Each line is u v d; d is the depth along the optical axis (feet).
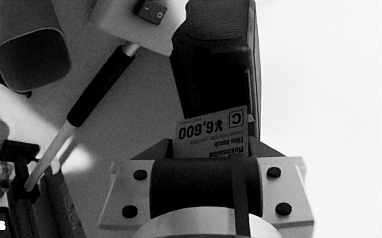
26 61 0.989
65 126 1.254
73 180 1.597
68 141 1.652
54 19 0.868
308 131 0.942
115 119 1.442
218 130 0.623
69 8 1.148
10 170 2.161
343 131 0.879
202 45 0.584
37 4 0.881
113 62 1.098
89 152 1.533
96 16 0.810
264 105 1.036
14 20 0.828
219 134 0.617
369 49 0.849
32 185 1.430
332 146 0.894
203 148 0.616
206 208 0.359
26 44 1.025
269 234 0.352
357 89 0.864
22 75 0.955
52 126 1.598
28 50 1.014
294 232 0.381
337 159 0.881
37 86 0.946
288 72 0.997
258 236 0.336
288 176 0.463
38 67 0.983
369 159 0.825
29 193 1.459
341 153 0.876
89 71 1.436
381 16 0.830
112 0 0.791
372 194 0.807
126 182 0.470
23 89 0.931
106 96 1.496
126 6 0.822
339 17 0.909
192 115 0.732
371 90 0.839
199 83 0.631
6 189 1.739
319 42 0.944
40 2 0.895
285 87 0.999
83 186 1.541
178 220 0.350
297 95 0.973
